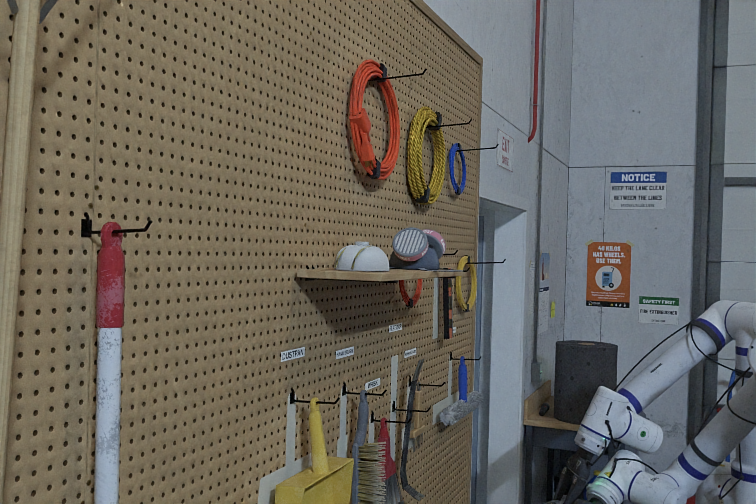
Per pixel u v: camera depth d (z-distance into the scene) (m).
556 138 4.608
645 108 4.907
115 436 0.987
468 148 2.719
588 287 5.037
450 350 2.583
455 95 2.553
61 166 0.969
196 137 1.231
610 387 3.808
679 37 4.830
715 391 4.681
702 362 4.659
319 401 1.527
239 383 1.370
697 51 4.789
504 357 3.813
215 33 1.271
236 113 1.343
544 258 4.334
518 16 3.534
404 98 2.106
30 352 0.932
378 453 1.754
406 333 2.175
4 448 0.811
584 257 5.051
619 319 4.960
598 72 5.023
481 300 3.991
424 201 2.165
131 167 1.090
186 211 1.212
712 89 4.754
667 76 4.857
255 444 1.427
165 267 1.167
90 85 1.013
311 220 1.611
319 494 1.591
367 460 1.781
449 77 2.485
